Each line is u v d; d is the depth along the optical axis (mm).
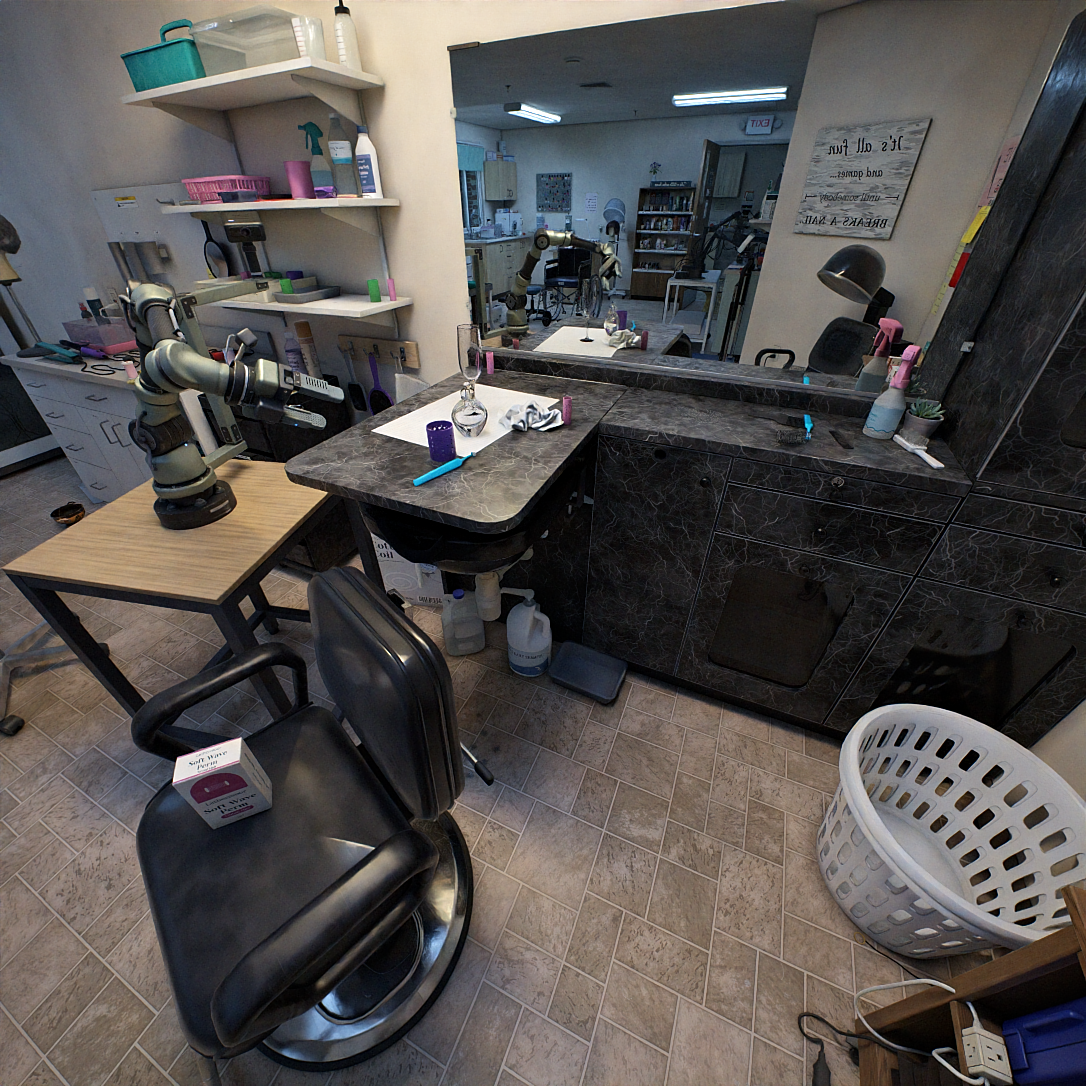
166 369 626
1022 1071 580
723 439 1063
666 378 1321
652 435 1113
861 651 1193
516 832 1247
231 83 1167
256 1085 867
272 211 1619
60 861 1179
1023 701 1094
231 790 766
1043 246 831
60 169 1937
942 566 997
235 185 1597
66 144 1846
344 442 1066
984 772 1056
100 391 1875
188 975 647
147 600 937
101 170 1844
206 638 1820
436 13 1118
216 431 1765
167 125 1603
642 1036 925
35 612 1940
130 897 1118
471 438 1076
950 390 1087
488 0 1064
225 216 1136
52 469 3049
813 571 1130
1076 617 936
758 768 1383
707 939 1053
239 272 1813
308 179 1427
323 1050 891
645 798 1317
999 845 1144
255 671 916
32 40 1638
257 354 1989
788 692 1368
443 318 1571
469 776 1373
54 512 2449
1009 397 835
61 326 2602
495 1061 897
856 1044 870
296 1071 883
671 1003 965
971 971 645
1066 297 734
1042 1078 554
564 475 1200
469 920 1080
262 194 1521
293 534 1099
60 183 1983
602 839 1231
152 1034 921
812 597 1497
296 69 1074
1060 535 873
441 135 1267
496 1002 970
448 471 938
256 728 1502
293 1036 904
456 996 978
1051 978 565
